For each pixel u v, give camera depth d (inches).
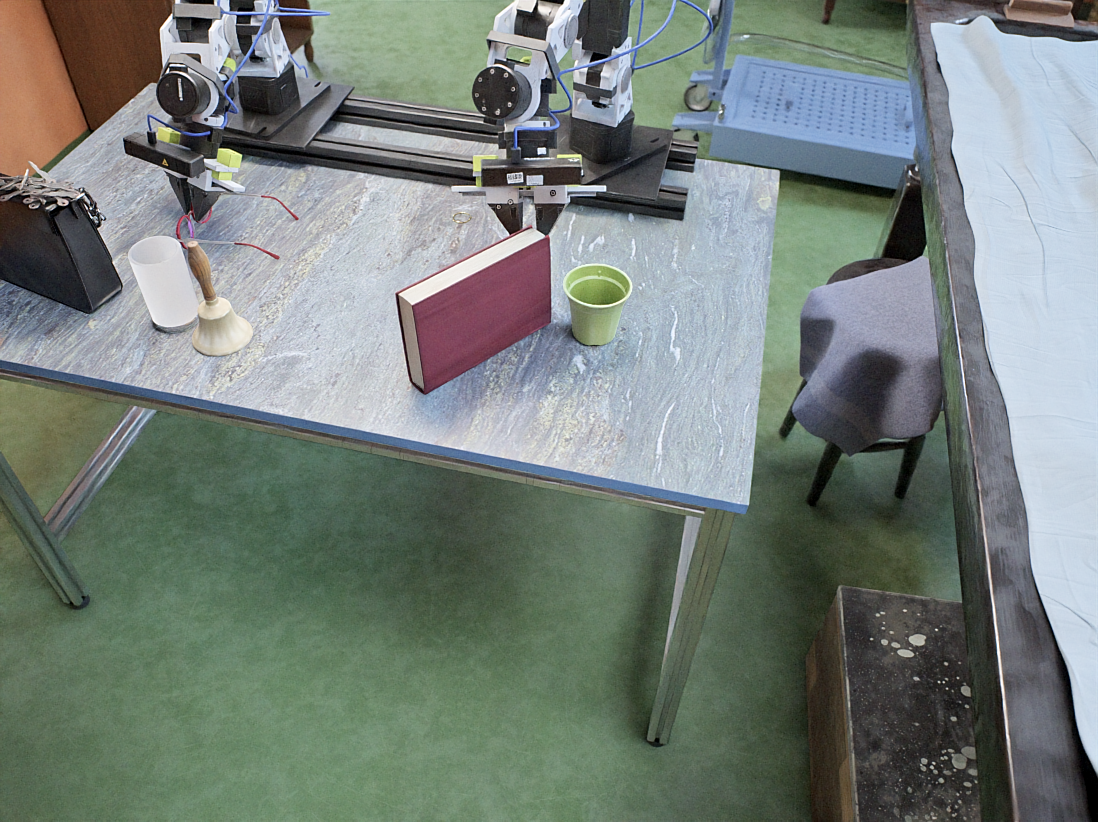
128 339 48.52
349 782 61.13
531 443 44.17
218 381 46.50
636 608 71.28
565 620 70.35
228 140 61.10
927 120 61.55
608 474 42.95
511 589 72.16
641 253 55.17
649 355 48.82
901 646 58.16
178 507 76.77
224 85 50.38
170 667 66.54
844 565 74.65
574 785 61.46
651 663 68.00
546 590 72.19
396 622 69.79
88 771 60.98
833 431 71.76
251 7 56.09
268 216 56.79
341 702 65.11
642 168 58.54
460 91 129.54
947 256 50.21
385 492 78.58
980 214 52.88
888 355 64.94
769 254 55.51
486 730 64.00
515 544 75.20
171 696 64.97
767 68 122.17
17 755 61.53
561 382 47.18
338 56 136.32
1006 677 32.30
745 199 59.68
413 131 64.30
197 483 78.64
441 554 74.29
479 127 62.88
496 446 43.97
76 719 63.50
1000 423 41.17
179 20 49.30
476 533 75.85
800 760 63.08
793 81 119.75
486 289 44.99
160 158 50.10
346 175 60.30
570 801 60.70
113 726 63.25
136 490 77.89
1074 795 29.37
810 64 139.17
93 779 60.61
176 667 66.56
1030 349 44.53
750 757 63.15
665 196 56.76
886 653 57.79
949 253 50.28
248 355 47.92
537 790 61.15
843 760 54.90
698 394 46.86
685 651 53.32
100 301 49.71
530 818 59.85
